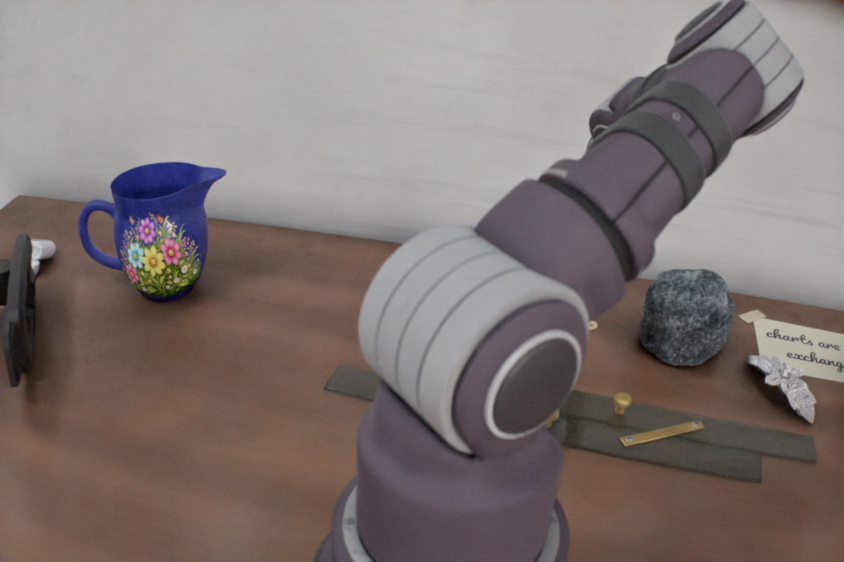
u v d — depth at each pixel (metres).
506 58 0.785
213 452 0.582
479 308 0.251
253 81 0.847
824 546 0.513
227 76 0.849
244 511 0.532
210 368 0.673
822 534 0.525
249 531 0.516
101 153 0.929
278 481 0.562
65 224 0.896
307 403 0.643
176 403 0.628
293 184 0.904
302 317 0.754
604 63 0.767
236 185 0.918
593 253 0.269
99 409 0.610
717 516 0.549
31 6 0.836
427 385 0.257
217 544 0.502
